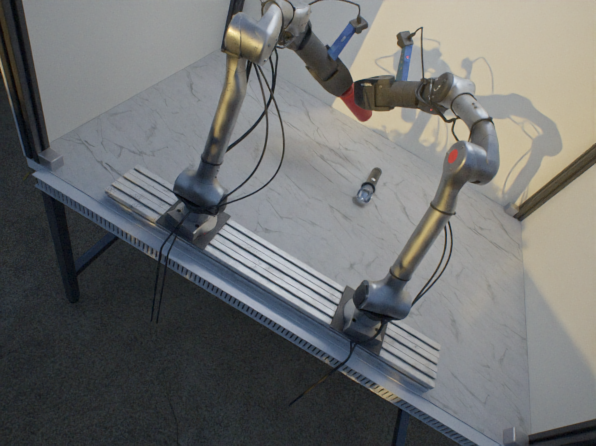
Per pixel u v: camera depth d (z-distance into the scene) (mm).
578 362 920
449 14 1221
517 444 865
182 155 1119
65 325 1465
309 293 920
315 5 1365
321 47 945
